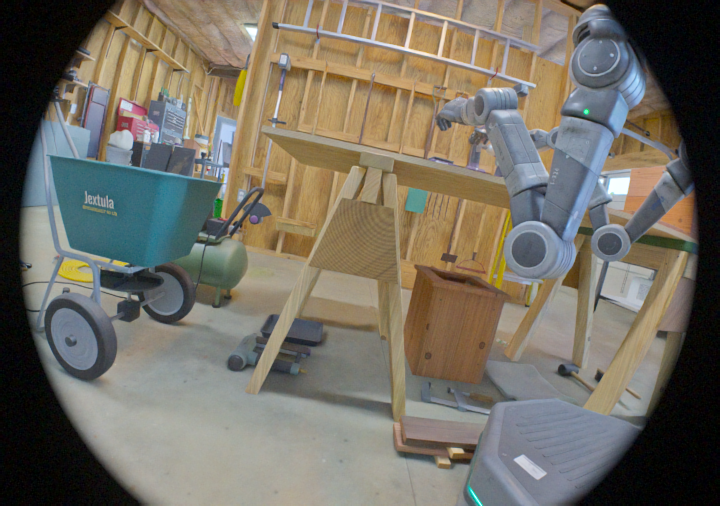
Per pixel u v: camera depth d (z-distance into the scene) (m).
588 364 1.590
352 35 2.610
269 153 2.551
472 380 1.187
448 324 1.154
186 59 5.261
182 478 0.533
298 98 2.671
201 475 0.555
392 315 0.834
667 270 0.895
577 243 1.420
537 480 0.414
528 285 2.847
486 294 1.127
